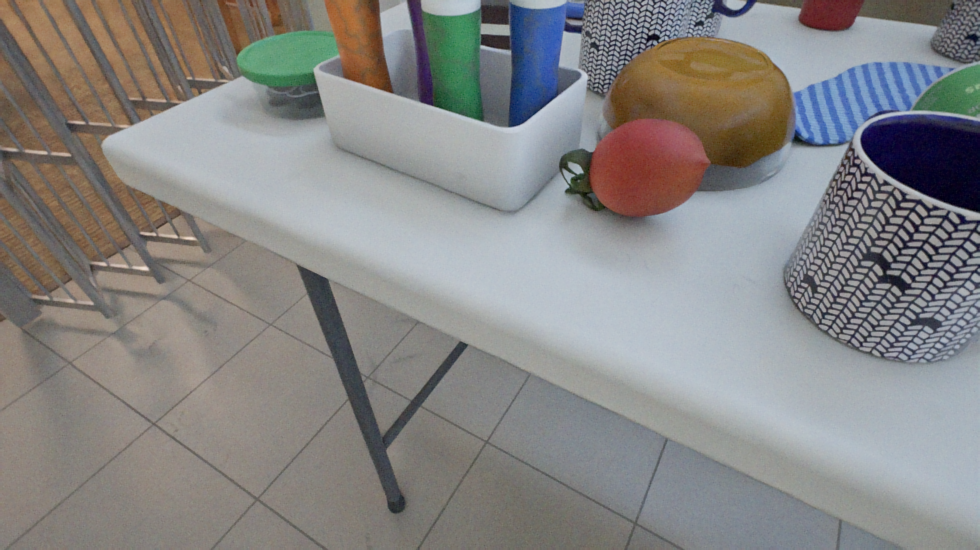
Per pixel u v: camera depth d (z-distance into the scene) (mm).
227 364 1160
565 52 524
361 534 896
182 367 1155
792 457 223
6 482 974
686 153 273
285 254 355
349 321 1246
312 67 409
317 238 324
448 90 319
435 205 341
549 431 1031
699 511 917
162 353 1184
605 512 917
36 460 1004
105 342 1210
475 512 920
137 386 1121
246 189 357
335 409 1073
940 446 216
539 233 319
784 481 234
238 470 982
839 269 239
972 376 240
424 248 310
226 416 1065
